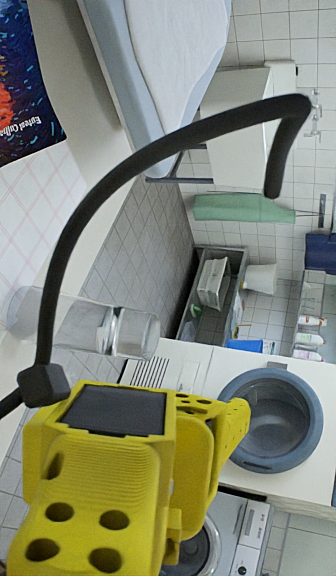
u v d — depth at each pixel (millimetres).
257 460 2040
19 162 365
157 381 2494
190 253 3687
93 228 508
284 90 2205
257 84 1993
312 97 2237
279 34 1986
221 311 3768
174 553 101
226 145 2156
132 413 98
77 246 479
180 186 3203
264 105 61
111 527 69
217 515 2068
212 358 2493
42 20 358
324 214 2974
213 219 3184
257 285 3465
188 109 556
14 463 1682
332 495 1887
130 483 74
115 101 427
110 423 90
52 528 61
